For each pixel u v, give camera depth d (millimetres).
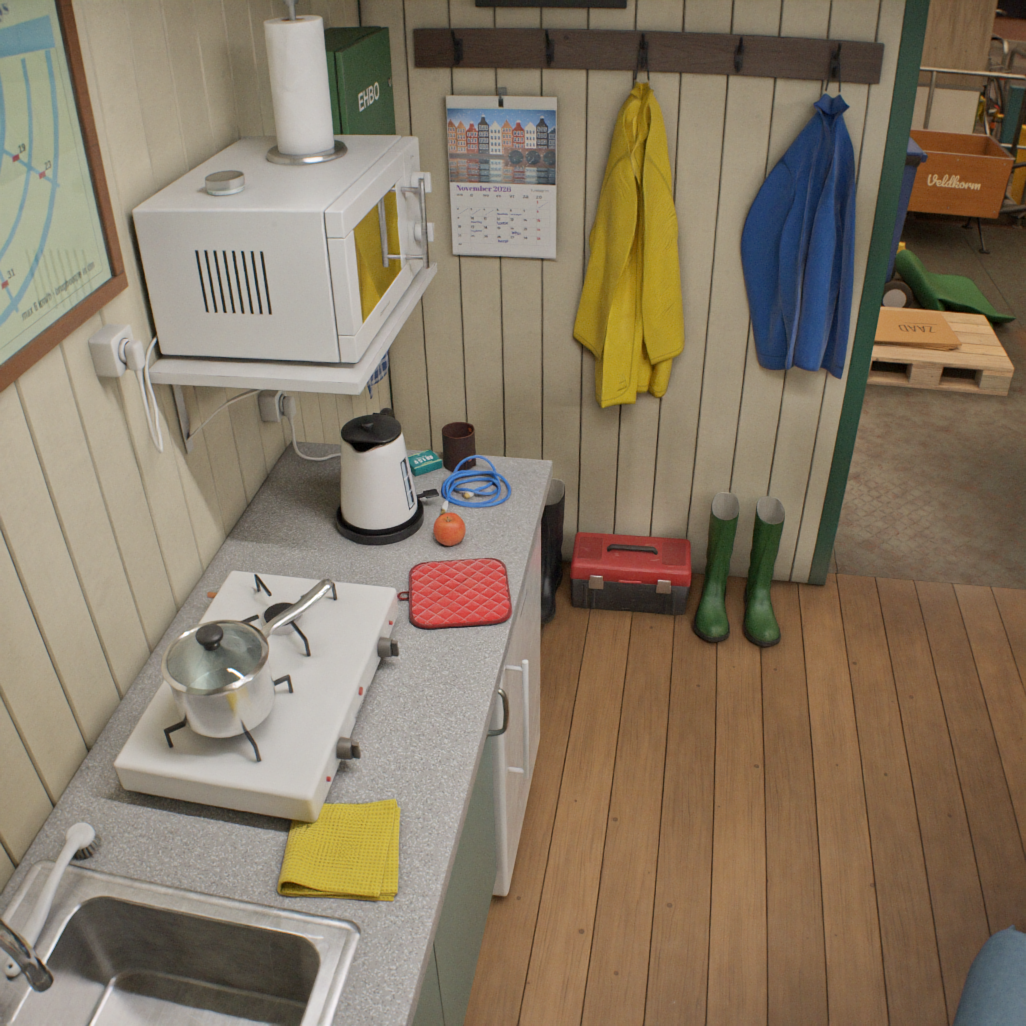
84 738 1519
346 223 1461
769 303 2700
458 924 1728
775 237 2568
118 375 1468
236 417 2001
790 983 2090
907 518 3545
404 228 1774
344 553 1950
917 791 2520
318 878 1317
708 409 2955
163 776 1400
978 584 3220
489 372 3018
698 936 2203
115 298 1503
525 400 3051
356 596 1724
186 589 1841
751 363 2843
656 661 2973
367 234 1591
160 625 1749
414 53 2504
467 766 1500
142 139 1524
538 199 2648
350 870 1330
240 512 2064
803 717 2761
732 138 2486
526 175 2615
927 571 3287
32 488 1336
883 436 4029
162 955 1355
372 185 1565
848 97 2368
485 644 1726
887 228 2537
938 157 5547
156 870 1342
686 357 2871
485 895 2042
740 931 2208
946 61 5850
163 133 1587
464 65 2482
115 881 1321
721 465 3057
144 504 1659
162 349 1631
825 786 2552
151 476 1674
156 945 1343
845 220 2445
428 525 2022
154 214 1488
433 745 1536
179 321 1593
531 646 2277
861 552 3385
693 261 2699
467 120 2556
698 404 2951
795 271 2549
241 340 1594
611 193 2540
